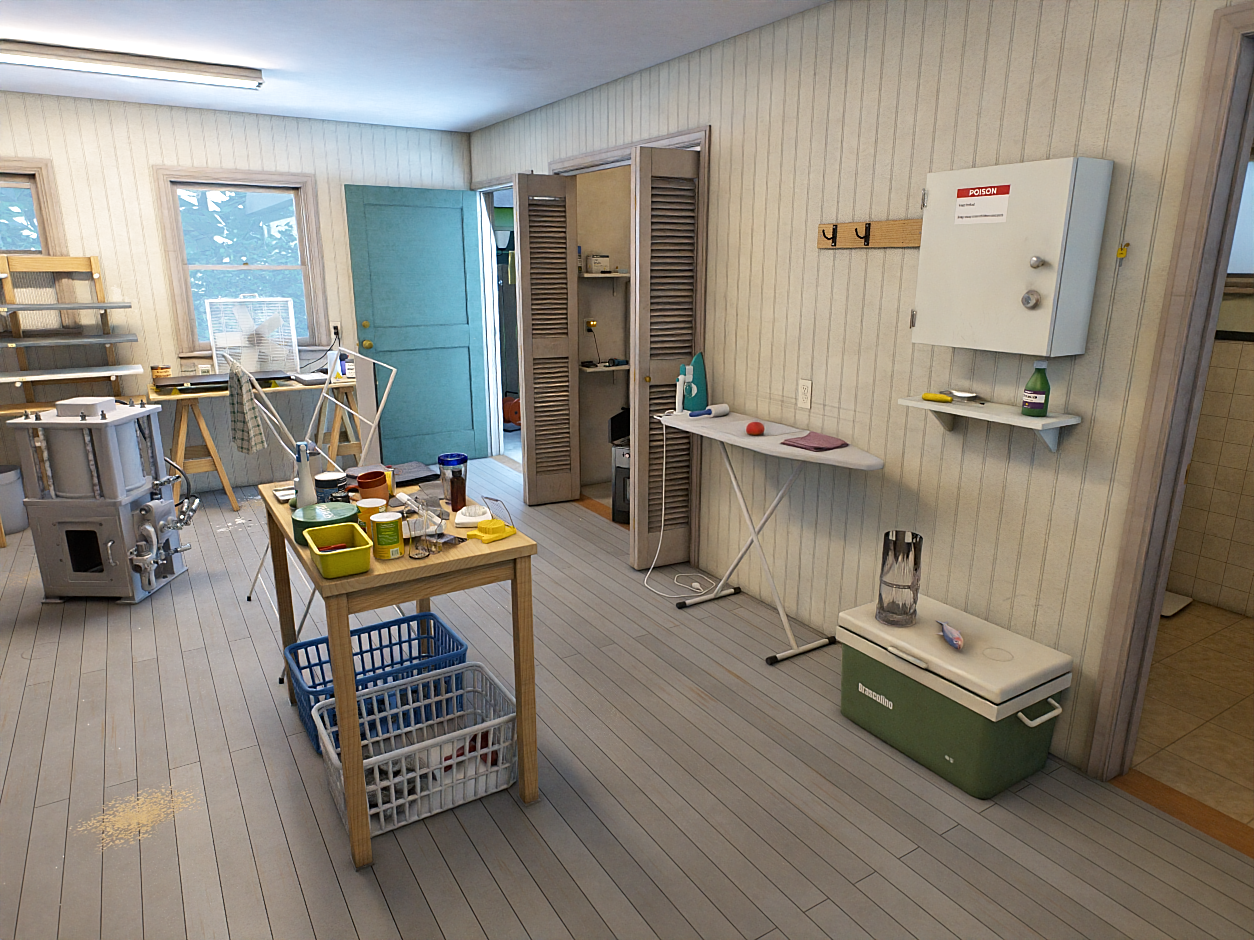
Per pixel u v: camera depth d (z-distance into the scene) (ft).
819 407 10.539
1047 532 8.072
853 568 10.417
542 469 16.689
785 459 11.240
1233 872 6.741
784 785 7.848
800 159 10.222
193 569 13.308
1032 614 8.338
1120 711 7.718
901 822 7.333
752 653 10.498
